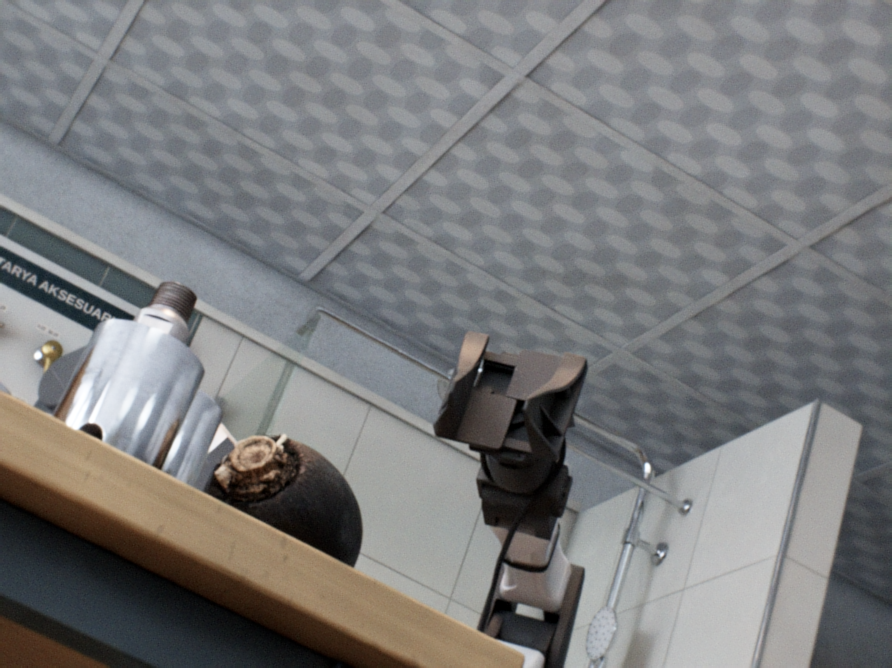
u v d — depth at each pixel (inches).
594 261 131.24
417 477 139.64
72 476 29.17
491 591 67.99
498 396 59.07
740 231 122.13
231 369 135.77
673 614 120.94
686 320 134.01
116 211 143.17
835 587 162.05
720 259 125.76
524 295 138.33
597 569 135.94
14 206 132.04
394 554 136.40
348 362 147.77
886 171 111.68
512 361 60.06
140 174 141.85
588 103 115.60
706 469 127.55
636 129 116.28
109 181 143.83
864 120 108.27
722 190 118.85
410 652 30.74
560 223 128.44
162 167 139.84
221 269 145.55
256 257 147.00
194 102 130.48
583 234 128.69
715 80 109.60
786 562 111.83
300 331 118.62
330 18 116.78
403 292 144.28
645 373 142.71
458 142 124.01
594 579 135.52
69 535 30.42
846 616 161.45
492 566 139.83
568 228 128.66
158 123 134.51
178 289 33.89
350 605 30.55
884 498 147.26
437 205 131.69
